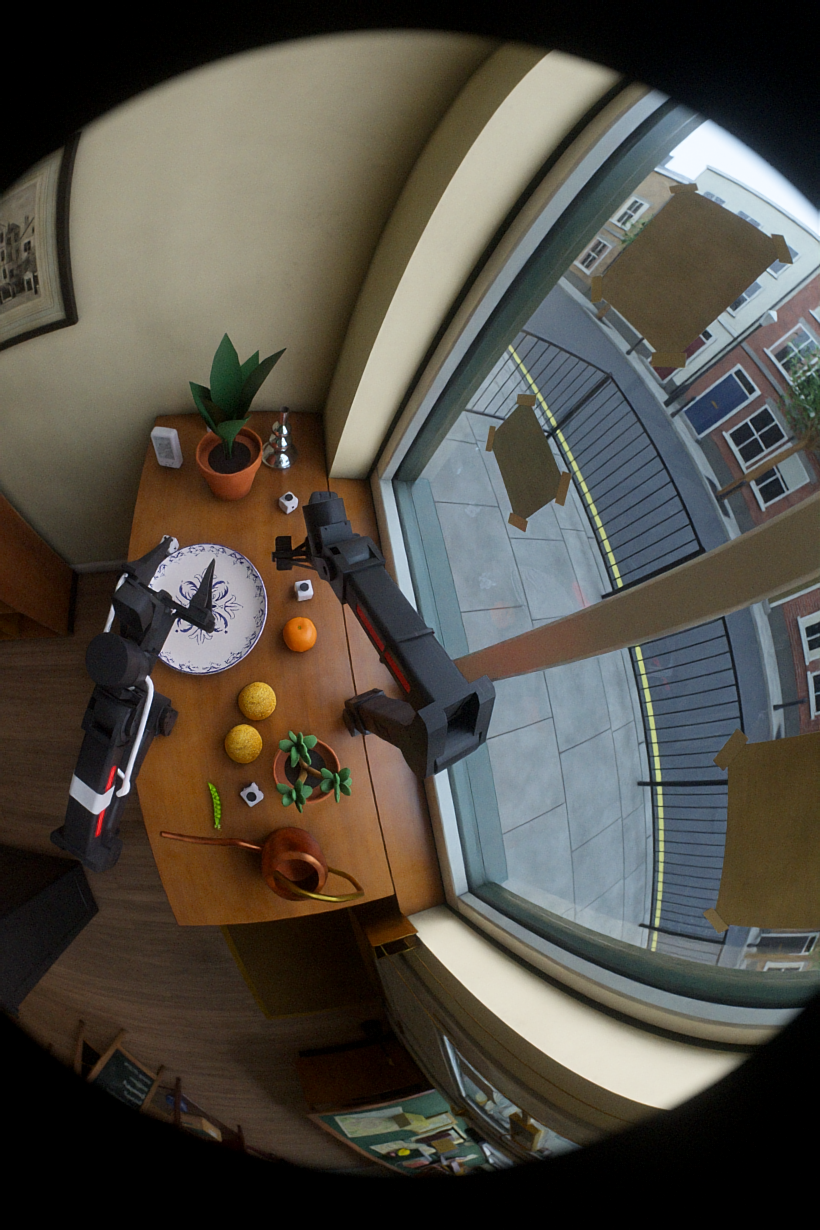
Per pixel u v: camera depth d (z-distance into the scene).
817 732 0.117
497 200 0.250
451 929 0.520
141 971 0.749
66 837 0.254
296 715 0.674
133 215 0.212
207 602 0.458
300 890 0.410
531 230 0.271
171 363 0.613
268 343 0.662
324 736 0.680
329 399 0.850
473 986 0.330
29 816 0.840
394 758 0.714
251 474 0.684
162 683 0.592
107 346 0.475
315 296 0.569
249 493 0.781
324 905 0.553
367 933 0.517
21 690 1.040
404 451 0.755
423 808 0.698
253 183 0.263
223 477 0.637
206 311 0.518
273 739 0.642
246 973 0.994
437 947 0.464
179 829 0.510
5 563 0.707
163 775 0.536
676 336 0.194
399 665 0.360
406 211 0.339
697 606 0.211
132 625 0.339
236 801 0.575
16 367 0.345
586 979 0.243
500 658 0.460
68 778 1.038
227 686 0.641
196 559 0.680
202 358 0.637
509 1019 0.233
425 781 0.706
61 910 0.558
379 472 0.841
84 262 0.244
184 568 0.666
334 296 0.580
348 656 0.750
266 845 0.525
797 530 0.125
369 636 0.412
